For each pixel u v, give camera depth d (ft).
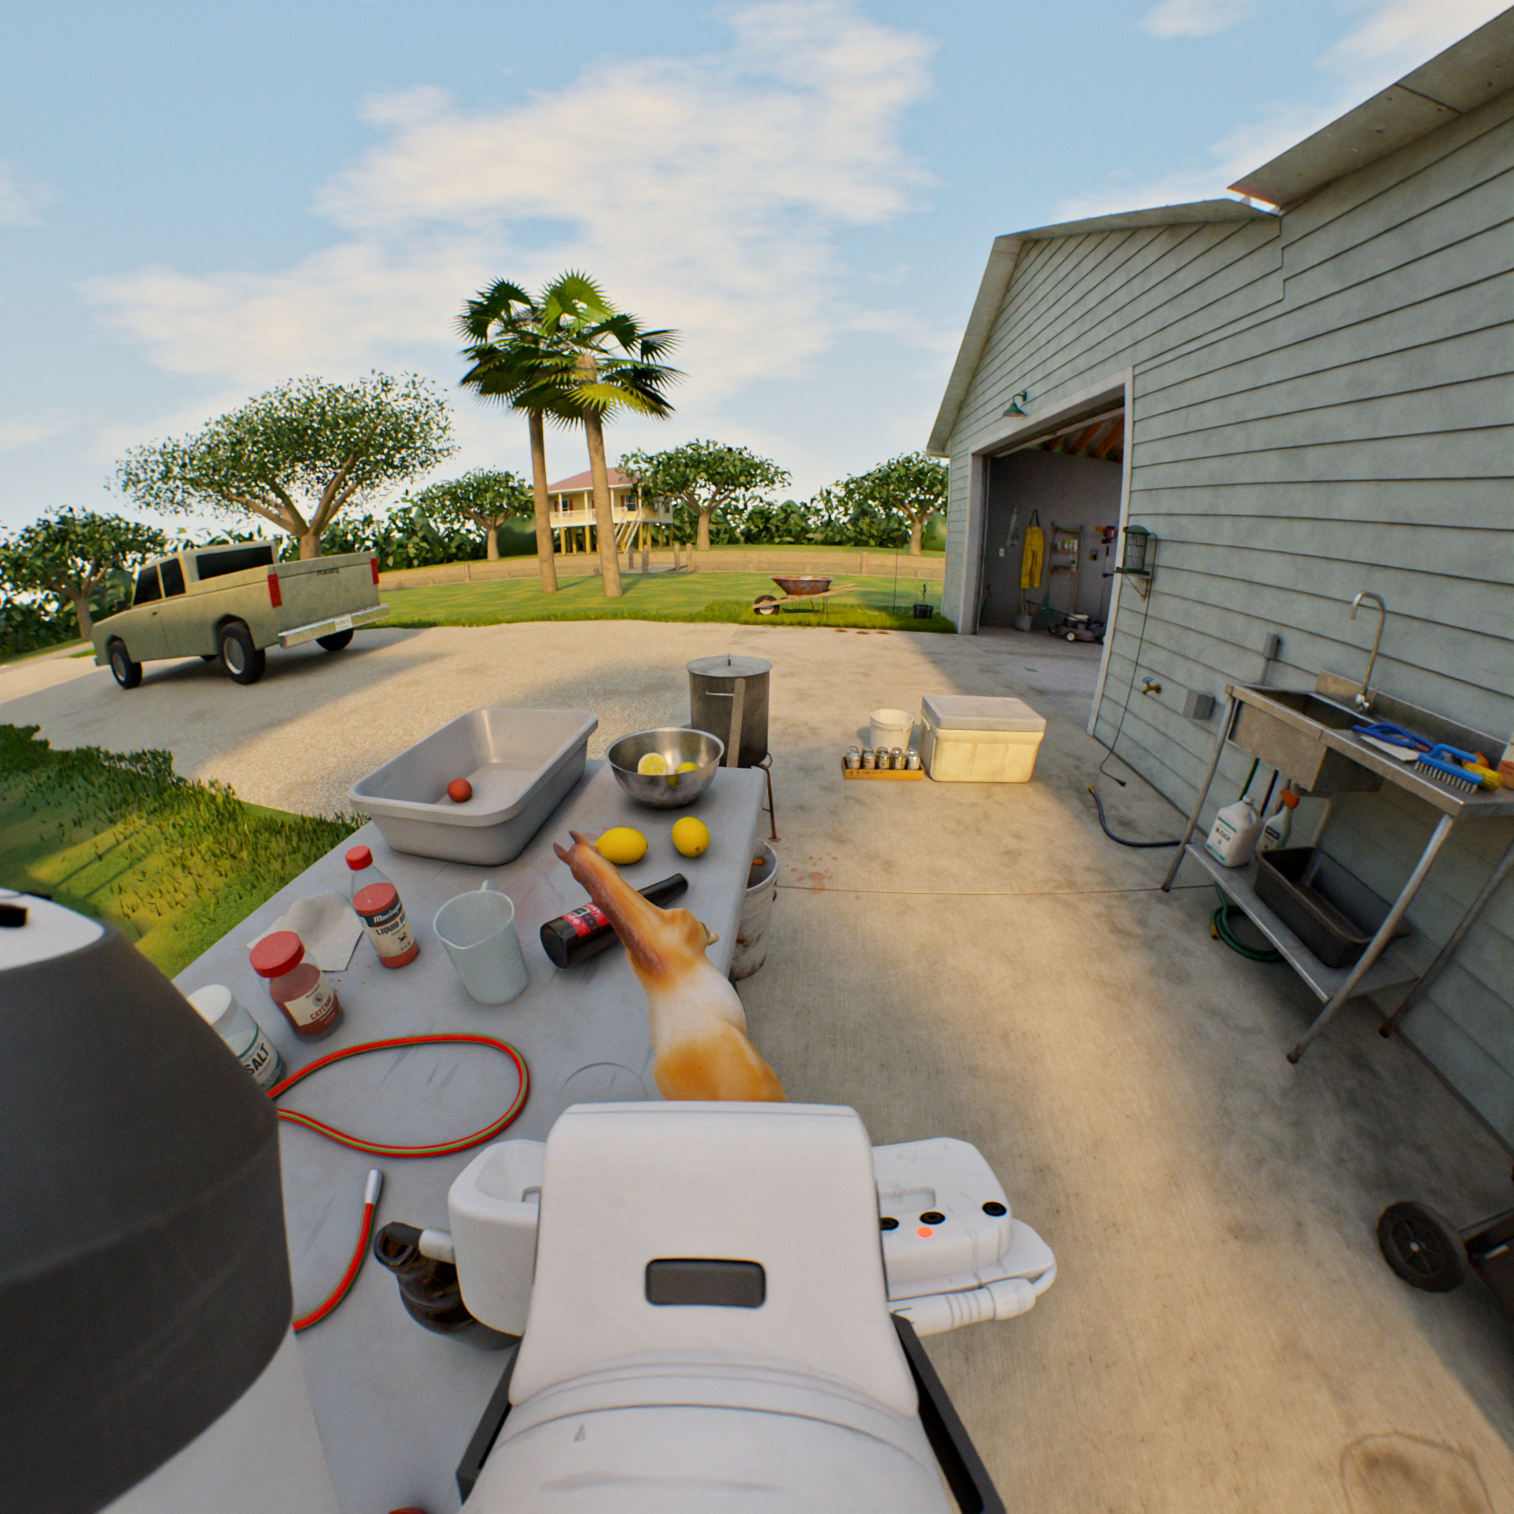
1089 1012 3.926
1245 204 3.165
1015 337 12.817
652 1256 0.212
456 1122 1.237
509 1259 0.336
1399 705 2.995
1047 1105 3.134
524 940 2.065
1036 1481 0.902
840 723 11.372
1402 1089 2.027
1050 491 21.367
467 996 1.738
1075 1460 0.938
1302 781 3.383
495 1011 1.687
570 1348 0.174
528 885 2.430
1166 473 7.127
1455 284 1.573
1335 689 3.889
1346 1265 1.224
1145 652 8.351
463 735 3.531
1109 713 9.700
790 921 5.551
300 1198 0.869
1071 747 9.908
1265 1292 1.325
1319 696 4.022
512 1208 0.369
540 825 2.885
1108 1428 1.024
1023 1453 1.033
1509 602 1.824
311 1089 1.218
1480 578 2.057
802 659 16.948
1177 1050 3.281
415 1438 0.429
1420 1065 2.115
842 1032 4.108
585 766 3.748
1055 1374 1.358
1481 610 2.086
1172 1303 1.500
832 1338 0.178
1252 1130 2.349
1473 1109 1.548
